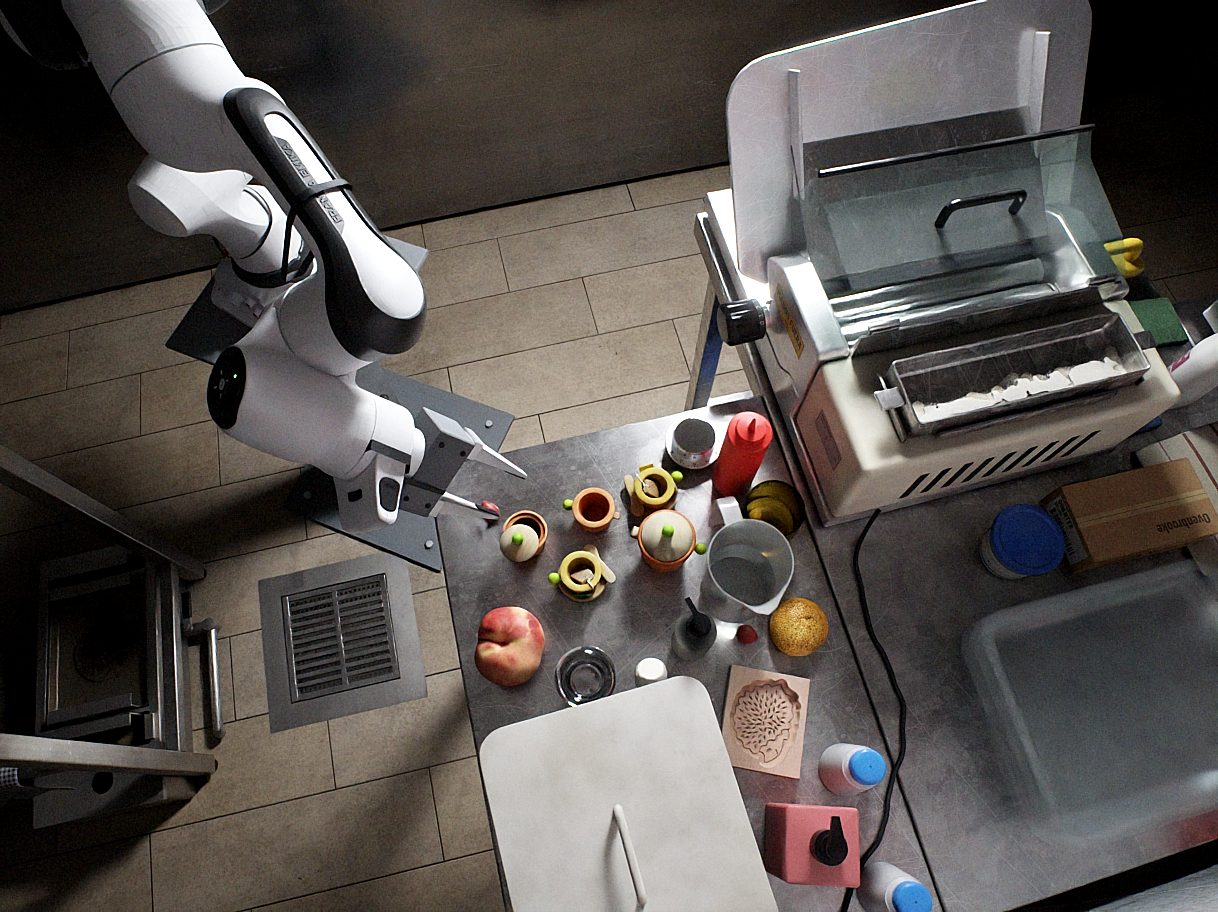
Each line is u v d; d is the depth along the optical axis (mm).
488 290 2244
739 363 2149
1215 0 2233
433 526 1948
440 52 1811
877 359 952
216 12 1583
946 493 1057
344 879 1640
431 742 1755
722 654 1004
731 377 2132
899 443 907
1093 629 1015
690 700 882
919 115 1002
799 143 965
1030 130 1027
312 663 1819
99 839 1664
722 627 1018
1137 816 922
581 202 2373
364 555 1930
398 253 695
